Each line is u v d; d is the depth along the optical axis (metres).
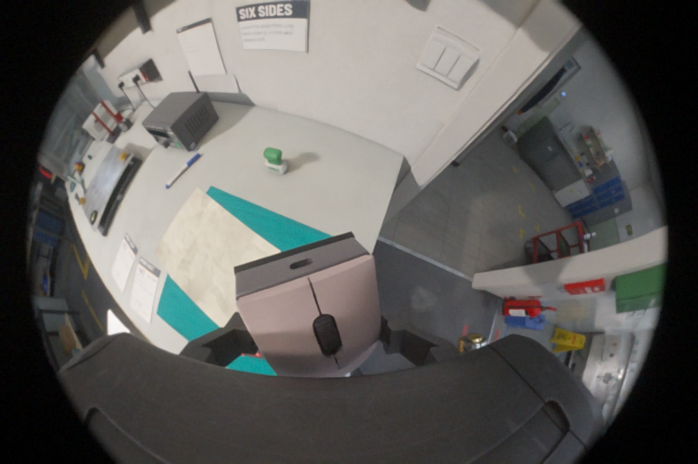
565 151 1.343
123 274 0.257
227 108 0.425
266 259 0.068
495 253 1.501
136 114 0.370
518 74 0.131
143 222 0.305
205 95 0.302
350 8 0.146
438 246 1.401
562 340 1.209
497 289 1.167
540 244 1.465
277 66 0.299
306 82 0.337
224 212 0.352
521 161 2.117
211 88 0.377
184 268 0.307
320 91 0.356
